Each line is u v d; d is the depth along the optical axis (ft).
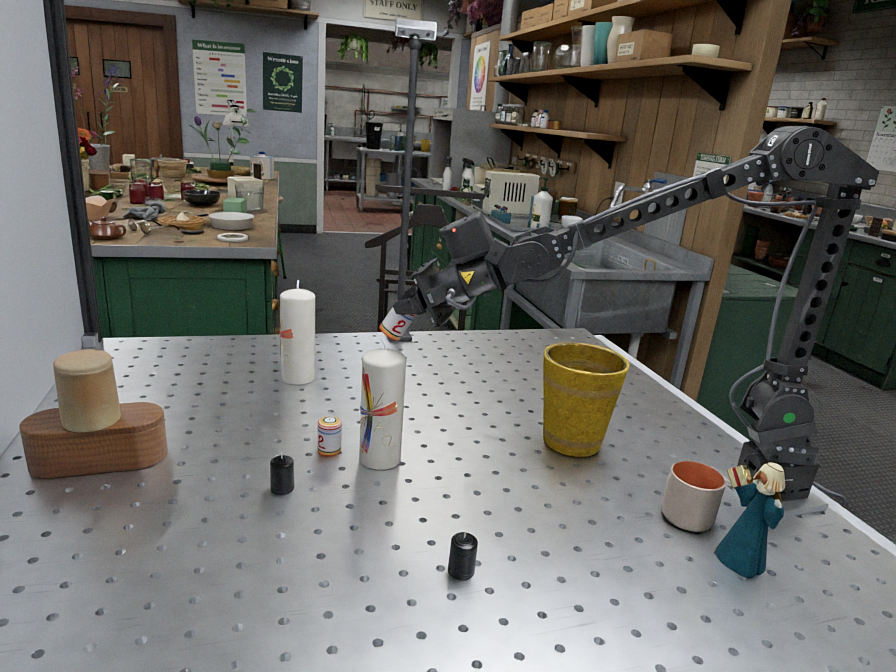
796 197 16.343
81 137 8.555
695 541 2.839
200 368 4.200
